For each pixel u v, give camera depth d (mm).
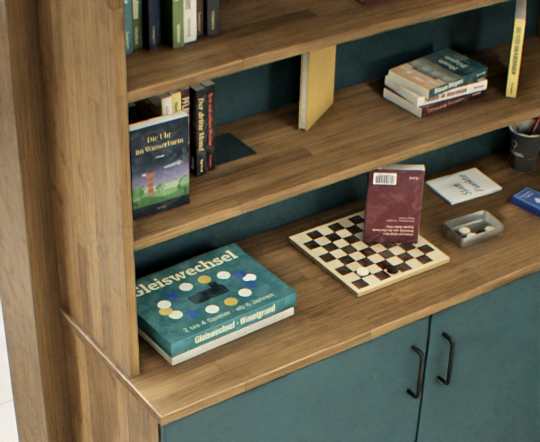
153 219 2497
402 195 2887
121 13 2136
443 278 2894
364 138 2738
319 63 2703
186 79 2294
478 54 3053
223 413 2654
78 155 2449
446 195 3137
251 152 2684
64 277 2732
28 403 3029
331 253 2935
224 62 2330
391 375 2892
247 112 2792
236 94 2747
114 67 2194
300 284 2867
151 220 2495
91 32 2218
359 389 2856
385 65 2934
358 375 2828
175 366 2656
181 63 2325
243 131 2751
